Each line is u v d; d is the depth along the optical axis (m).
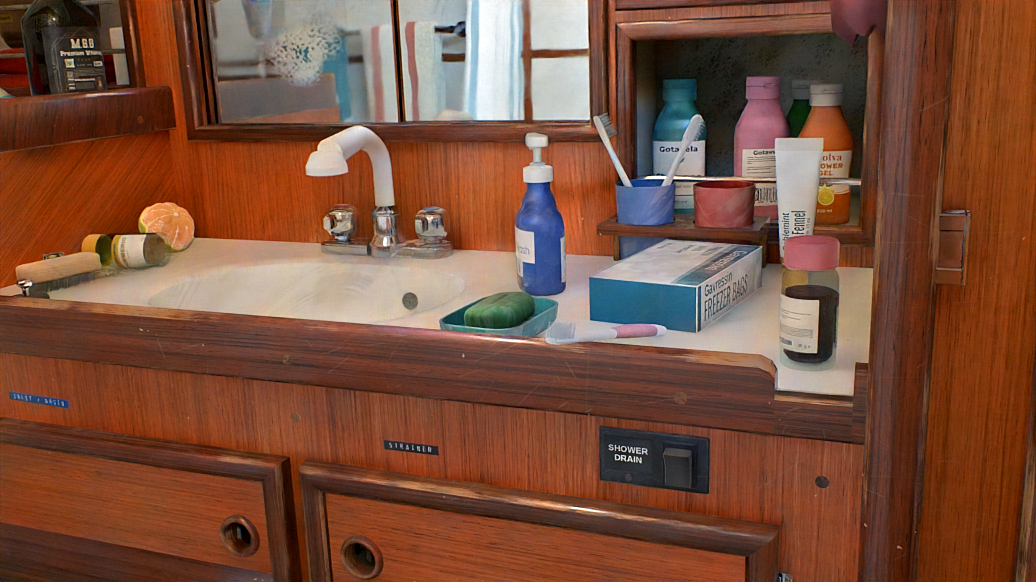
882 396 0.608
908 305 0.589
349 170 1.333
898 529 0.624
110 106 1.304
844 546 0.755
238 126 1.372
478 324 0.879
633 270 0.951
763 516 0.773
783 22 1.071
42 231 1.231
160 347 0.944
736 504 0.779
